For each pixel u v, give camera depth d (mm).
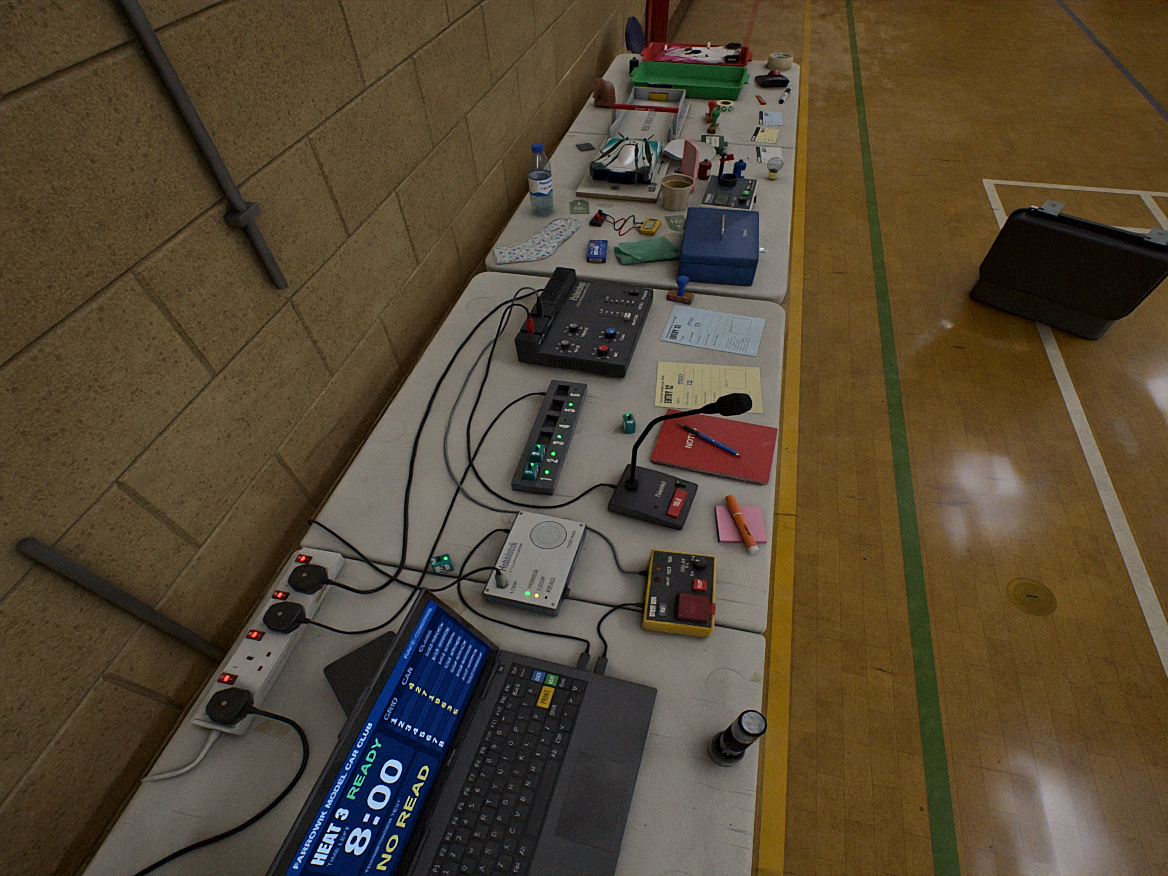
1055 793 1400
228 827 779
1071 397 2247
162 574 947
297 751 838
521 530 1022
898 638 1651
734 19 5422
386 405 1543
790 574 1783
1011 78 4385
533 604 935
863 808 1387
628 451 1188
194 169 866
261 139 976
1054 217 2142
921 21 5309
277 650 900
